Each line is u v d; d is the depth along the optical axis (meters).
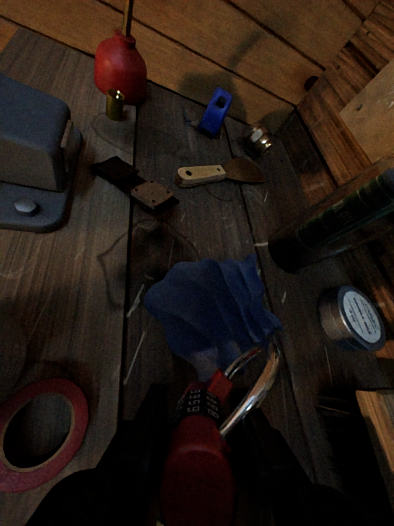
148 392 0.071
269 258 0.336
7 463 0.126
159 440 0.058
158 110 0.397
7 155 0.178
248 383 0.229
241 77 0.486
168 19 0.385
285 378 0.250
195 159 0.375
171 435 0.062
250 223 0.357
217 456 0.051
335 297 0.306
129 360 0.193
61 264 0.206
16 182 0.205
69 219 0.230
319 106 0.482
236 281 0.264
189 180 0.315
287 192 0.458
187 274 0.236
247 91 0.505
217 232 0.314
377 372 0.319
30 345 0.169
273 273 0.324
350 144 0.409
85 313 0.196
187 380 0.205
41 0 0.353
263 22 0.400
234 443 0.068
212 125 0.406
